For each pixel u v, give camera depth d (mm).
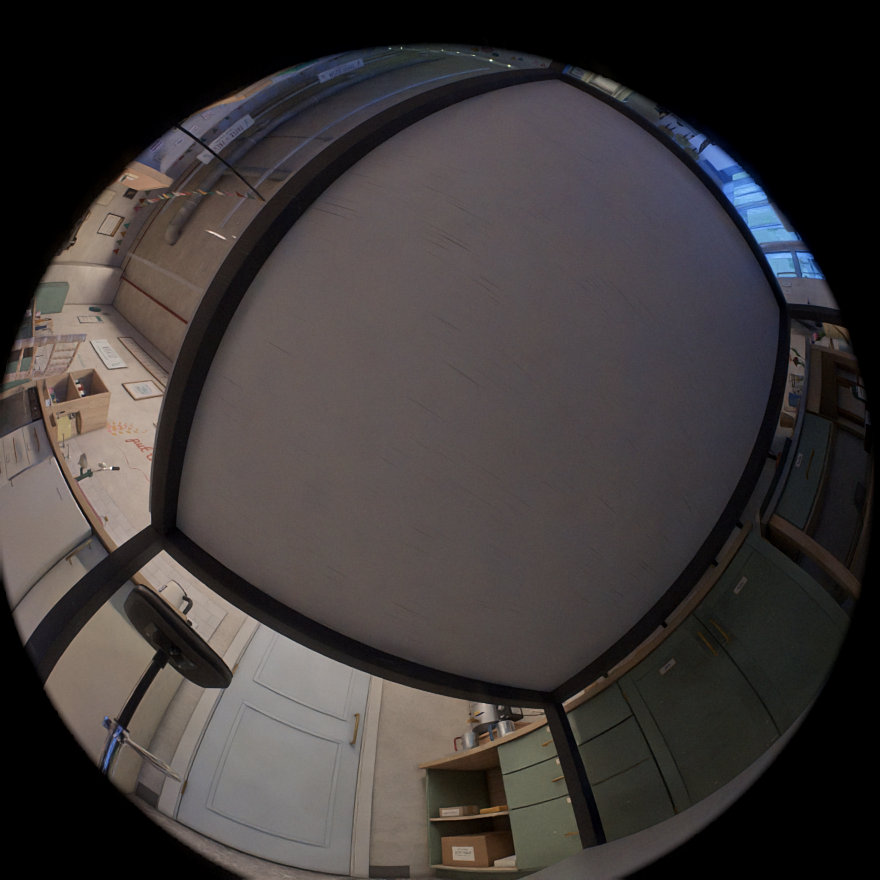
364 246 286
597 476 416
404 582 473
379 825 513
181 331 2470
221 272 236
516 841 289
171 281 2089
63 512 298
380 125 146
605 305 318
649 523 457
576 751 442
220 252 2107
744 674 240
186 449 373
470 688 563
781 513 347
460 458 399
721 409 372
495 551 456
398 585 475
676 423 385
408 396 367
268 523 427
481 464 403
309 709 1021
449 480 410
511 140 188
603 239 272
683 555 502
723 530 444
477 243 289
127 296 1886
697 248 235
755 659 229
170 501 377
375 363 350
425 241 288
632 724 464
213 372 333
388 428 381
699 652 440
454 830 549
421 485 411
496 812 493
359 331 333
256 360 335
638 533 463
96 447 934
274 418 367
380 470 402
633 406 375
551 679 637
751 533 454
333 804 549
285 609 483
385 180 237
